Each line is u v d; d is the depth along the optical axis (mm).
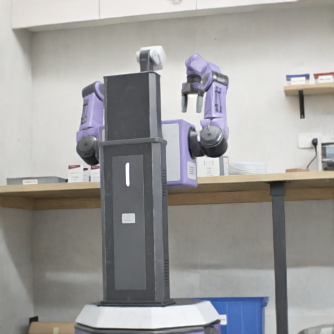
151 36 3765
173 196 3638
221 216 3595
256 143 3589
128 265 2463
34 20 3622
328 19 3565
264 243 3535
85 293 3716
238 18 3669
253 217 3559
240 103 3626
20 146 3711
